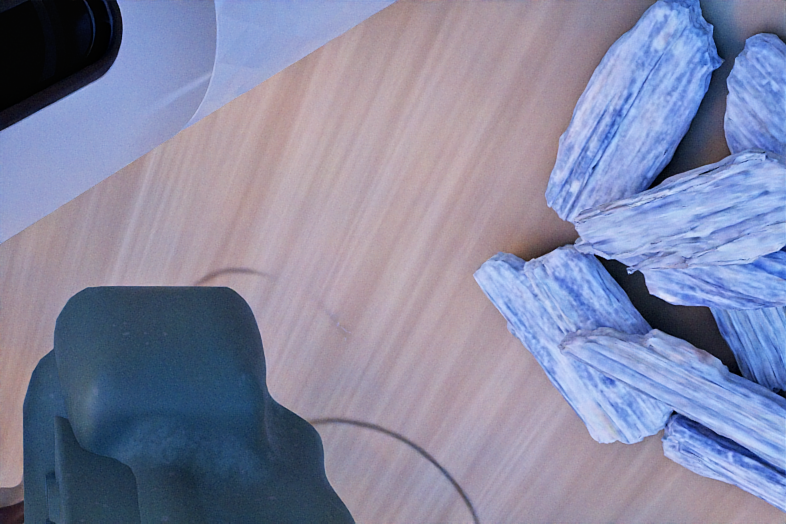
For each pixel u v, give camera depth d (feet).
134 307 0.356
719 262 0.989
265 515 0.342
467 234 1.154
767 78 0.944
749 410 1.040
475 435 1.265
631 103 0.995
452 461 1.294
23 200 0.643
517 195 1.112
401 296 1.220
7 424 1.579
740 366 1.079
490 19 1.043
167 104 0.712
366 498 1.373
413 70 1.096
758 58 0.940
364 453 1.342
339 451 1.356
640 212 0.999
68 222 1.364
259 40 0.764
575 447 1.219
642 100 0.992
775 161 0.938
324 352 1.297
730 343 1.072
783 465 1.056
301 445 0.374
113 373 0.341
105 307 0.355
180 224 1.297
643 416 1.106
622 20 0.996
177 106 0.724
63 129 0.641
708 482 1.172
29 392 0.368
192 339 0.351
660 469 1.188
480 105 1.085
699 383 1.041
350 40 1.109
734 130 0.976
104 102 0.660
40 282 1.428
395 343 1.251
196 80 0.725
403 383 1.272
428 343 1.234
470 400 1.246
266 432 0.363
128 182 1.299
